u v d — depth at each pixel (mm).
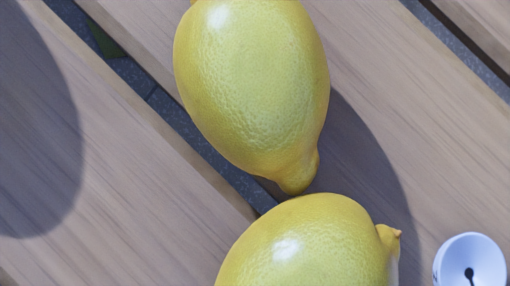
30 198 461
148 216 460
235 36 416
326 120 464
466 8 469
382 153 463
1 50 466
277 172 432
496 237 460
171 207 461
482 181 462
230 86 417
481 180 462
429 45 467
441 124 464
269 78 416
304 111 422
